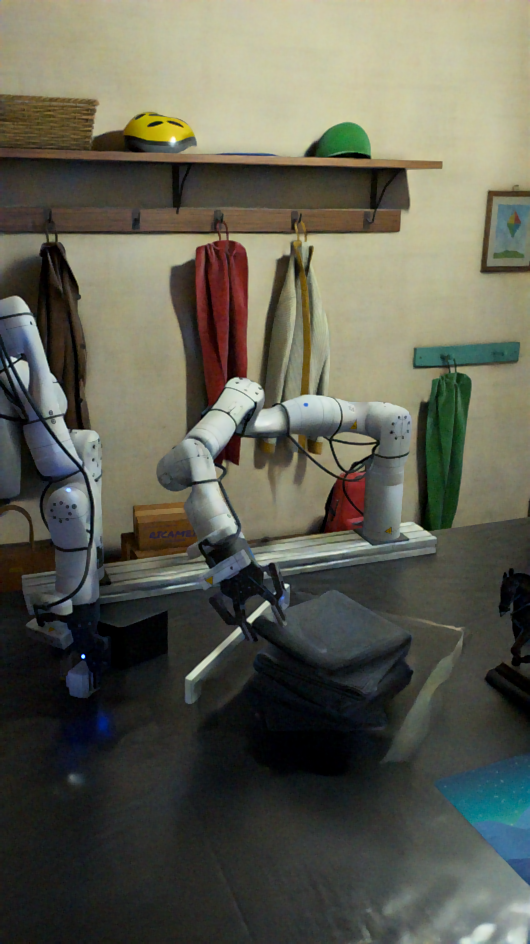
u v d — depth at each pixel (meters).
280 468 3.291
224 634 1.745
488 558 2.127
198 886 1.118
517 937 1.051
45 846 1.182
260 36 2.802
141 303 2.920
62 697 1.523
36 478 2.971
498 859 1.171
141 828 1.217
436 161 2.864
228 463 3.209
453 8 3.000
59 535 1.447
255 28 2.790
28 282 2.774
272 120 2.894
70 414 2.773
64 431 1.446
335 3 2.855
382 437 2.016
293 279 2.965
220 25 2.750
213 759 1.364
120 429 3.024
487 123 3.172
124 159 2.519
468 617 1.831
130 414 3.021
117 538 3.142
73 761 1.355
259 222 2.963
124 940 1.037
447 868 1.154
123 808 1.255
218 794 1.286
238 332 2.964
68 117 2.458
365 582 1.986
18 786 1.298
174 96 2.764
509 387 3.553
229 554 1.471
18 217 2.690
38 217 2.711
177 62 2.737
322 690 1.388
